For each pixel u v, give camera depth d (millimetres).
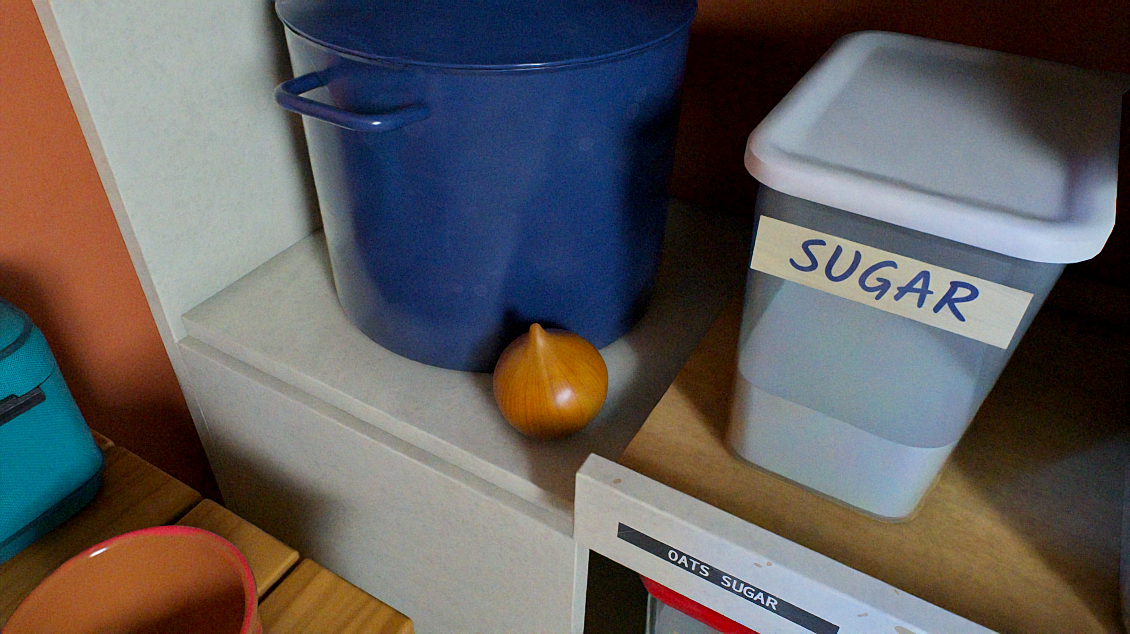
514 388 476
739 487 455
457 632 627
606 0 463
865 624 357
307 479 615
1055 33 534
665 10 476
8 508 446
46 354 439
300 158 651
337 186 501
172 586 411
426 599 623
